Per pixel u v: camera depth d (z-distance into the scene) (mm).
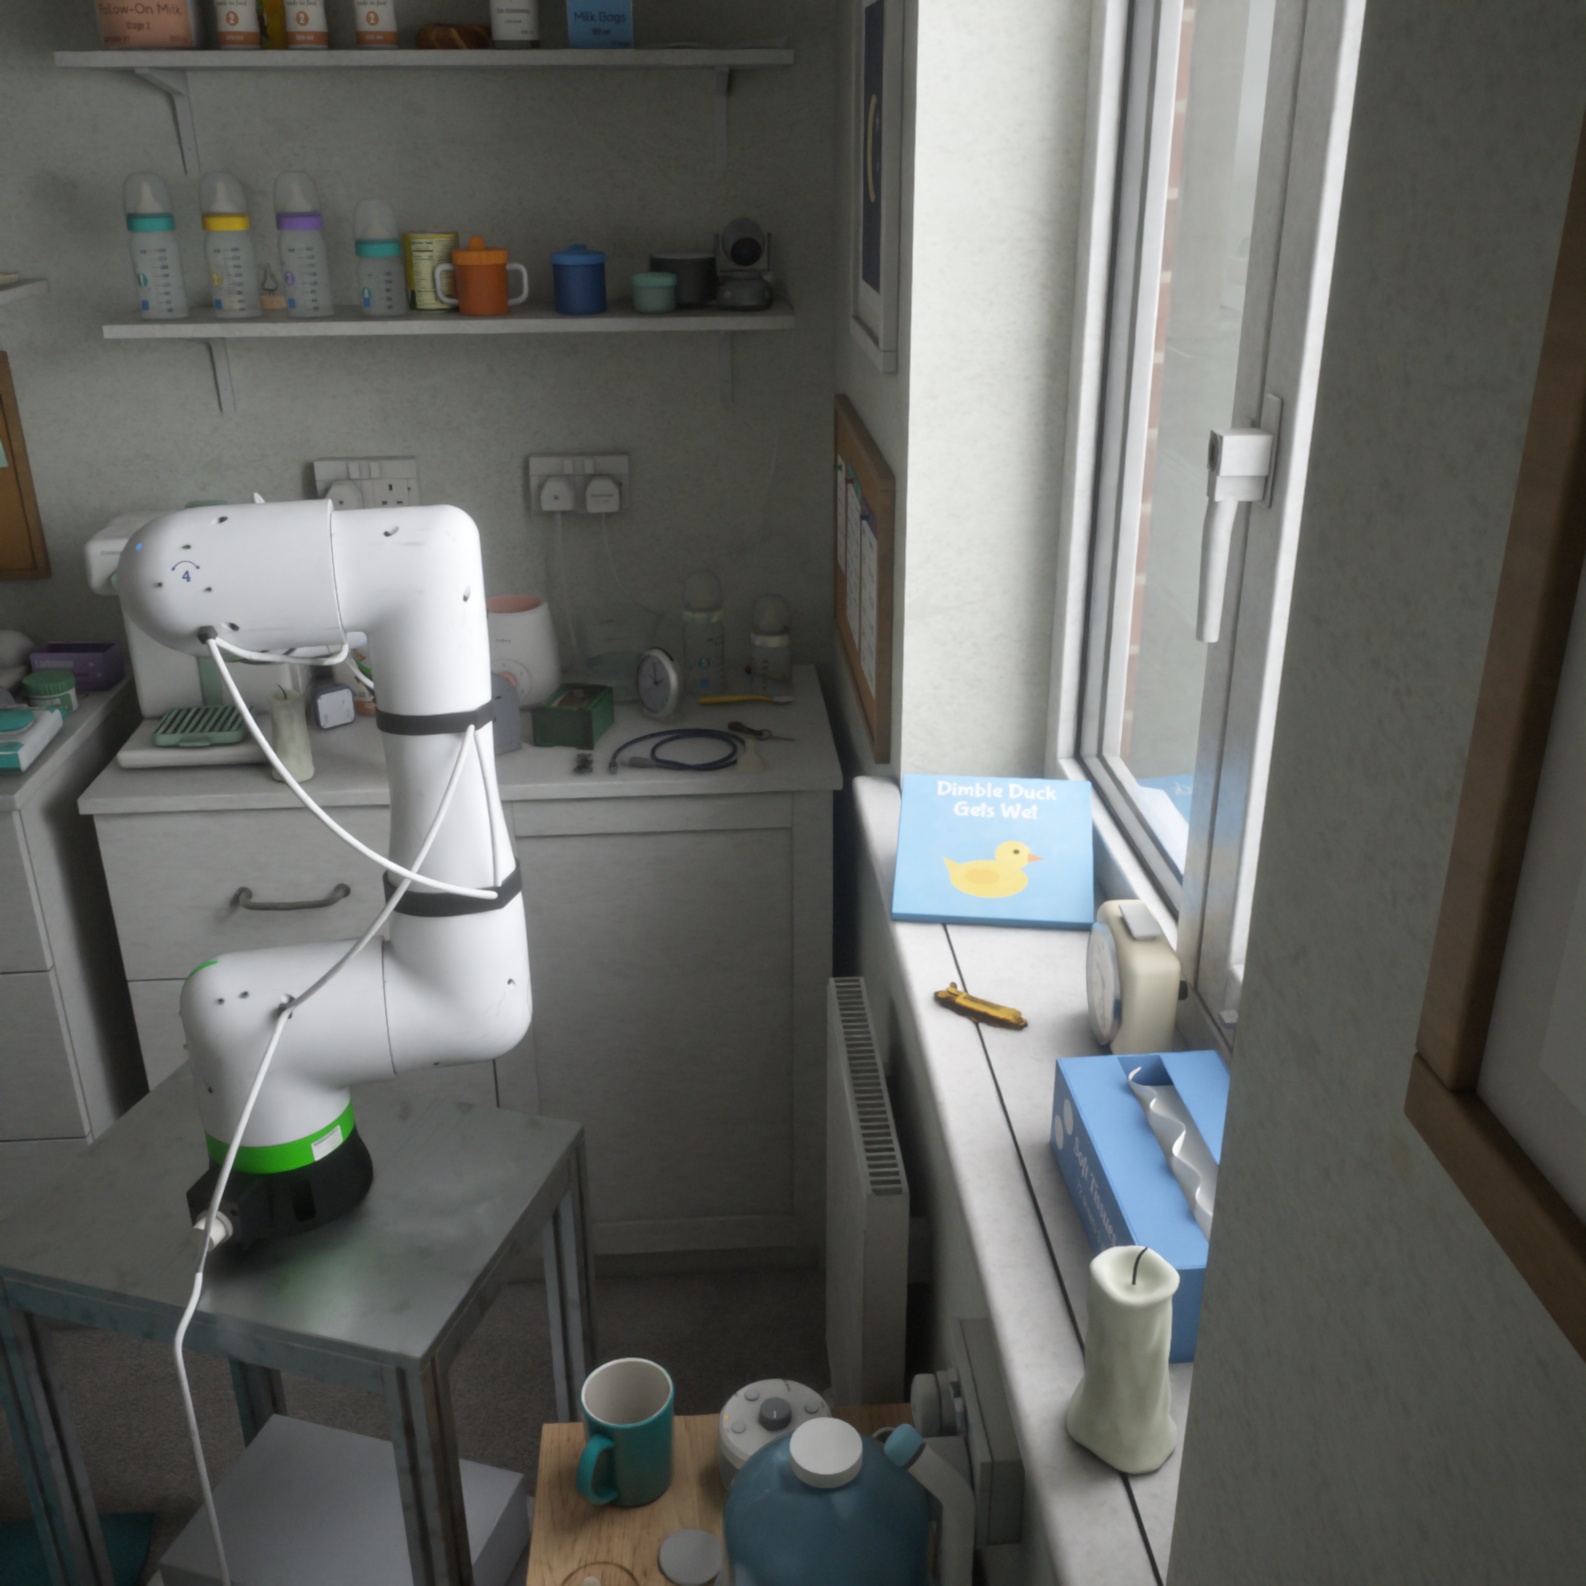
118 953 2257
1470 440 428
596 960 2136
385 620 1312
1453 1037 413
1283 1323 592
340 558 1282
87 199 2119
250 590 1261
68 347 2193
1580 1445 389
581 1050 2192
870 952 2041
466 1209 1469
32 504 2259
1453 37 430
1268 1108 600
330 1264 1400
